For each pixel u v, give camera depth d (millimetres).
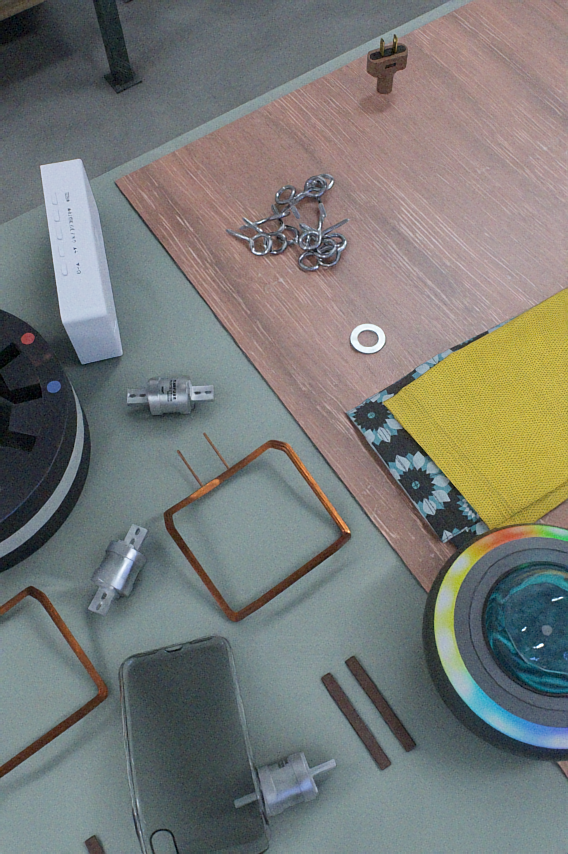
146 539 622
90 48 2137
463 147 777
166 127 2007
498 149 774
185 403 645
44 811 543
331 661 578
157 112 2030
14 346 624
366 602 596
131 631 592
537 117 790
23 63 2121
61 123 2024
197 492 627
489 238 730
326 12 2166
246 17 2168
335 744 555
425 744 553
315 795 524
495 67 821
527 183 755
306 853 527
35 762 556
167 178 772
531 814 532
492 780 542
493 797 537
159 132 2001
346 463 640
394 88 813
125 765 553
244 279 719
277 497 633
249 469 644
